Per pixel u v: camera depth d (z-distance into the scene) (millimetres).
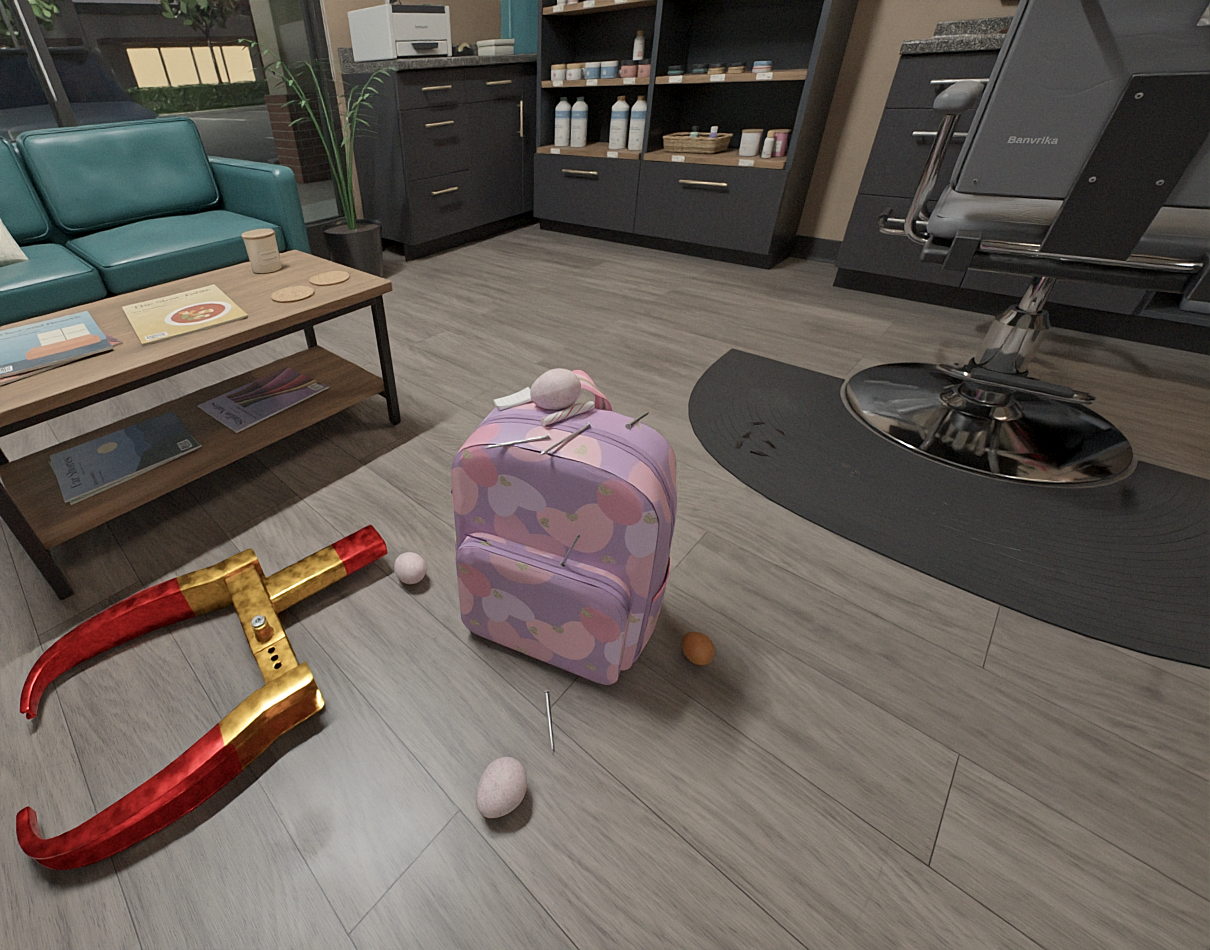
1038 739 772
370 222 2638
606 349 1889
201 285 1388
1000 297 1912
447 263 2832
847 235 2095
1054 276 1076
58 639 1005
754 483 1253
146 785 721
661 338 1939
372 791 763
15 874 704
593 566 780
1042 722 791
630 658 855
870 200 2000
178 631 1005
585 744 800
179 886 684
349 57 2621
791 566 1054
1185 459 1250
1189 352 1655
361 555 1050
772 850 682
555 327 2070
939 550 1059
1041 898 630
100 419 1674
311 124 5111
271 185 1899
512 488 772
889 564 1045
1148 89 859
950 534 1092
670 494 743
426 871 683
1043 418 1350
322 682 905
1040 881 643
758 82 2420
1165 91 850
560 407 770
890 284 2123
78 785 791
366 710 861
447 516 1225
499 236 3227
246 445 1286
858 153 2282
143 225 1943
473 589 871
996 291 1857
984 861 662
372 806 747
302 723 849
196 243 1774
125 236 1873
